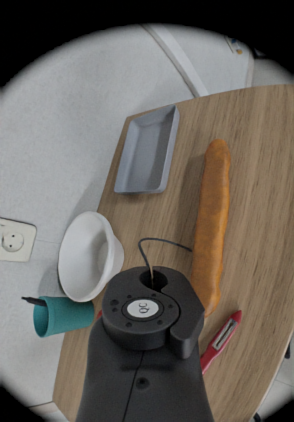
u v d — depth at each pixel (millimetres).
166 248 302
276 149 226
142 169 367
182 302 113
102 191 445
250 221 233
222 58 759
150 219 334
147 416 55
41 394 407
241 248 234
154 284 182
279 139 225
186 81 588
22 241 331
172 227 302
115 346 92
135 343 88
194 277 235
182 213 296
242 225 238
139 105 471
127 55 403
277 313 196
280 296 198
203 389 80
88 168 405
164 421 54
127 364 81
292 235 201
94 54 343
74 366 390
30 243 335
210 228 235
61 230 387
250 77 1056
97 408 61
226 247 245
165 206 319
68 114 343
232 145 265
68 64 312
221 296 237
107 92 393
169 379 72
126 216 373
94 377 79
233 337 218
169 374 75
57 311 311
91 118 382
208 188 247
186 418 57
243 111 262
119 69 399
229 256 241
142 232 339
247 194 241
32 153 312
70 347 409
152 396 63
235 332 218
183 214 294
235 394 201
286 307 192
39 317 341
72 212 398
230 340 220
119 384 69
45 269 376
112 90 401
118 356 86
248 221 234
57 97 318
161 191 318
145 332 87
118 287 133
